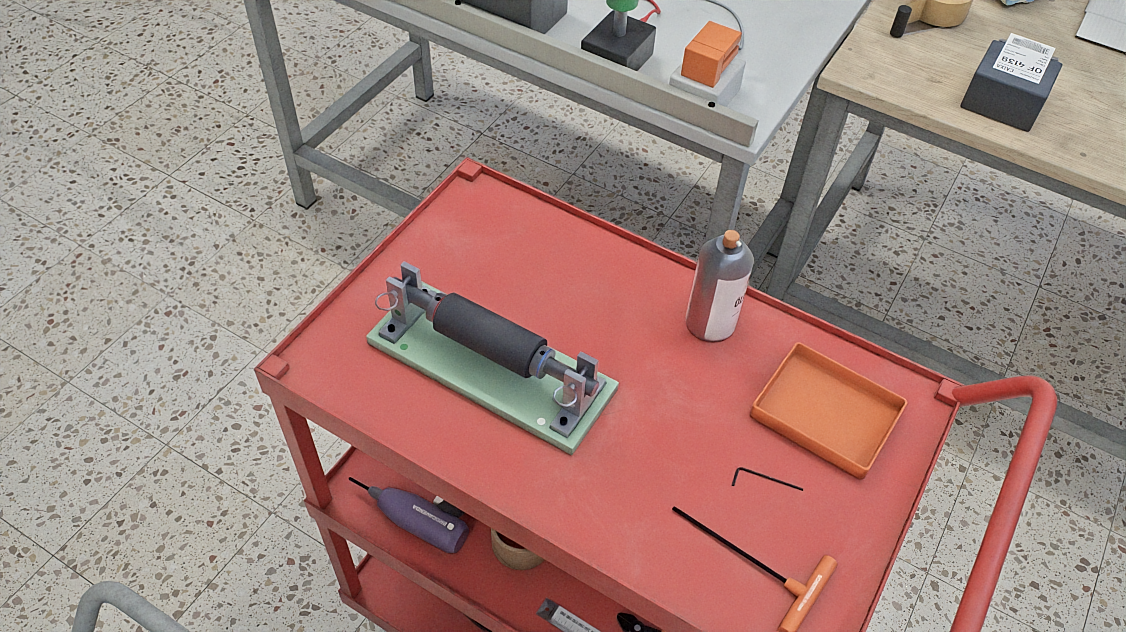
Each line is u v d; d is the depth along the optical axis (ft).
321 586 6.203
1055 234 8.405
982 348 7.597
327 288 7.737
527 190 4.538
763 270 8.024
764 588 3.376
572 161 8.761
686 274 4.267
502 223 4.420
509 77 9.475
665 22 5.816
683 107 5.193
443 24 5.730
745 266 3.717
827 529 3.525
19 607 6.049
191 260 7.868
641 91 5.275
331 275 7.822
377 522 4.684
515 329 3.674
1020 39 5.417
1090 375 7.471
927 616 6.224
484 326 3.679
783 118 5.356
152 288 7.672
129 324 7.444
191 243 7.982
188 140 8.751
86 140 8.703
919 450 3.748
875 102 5.485
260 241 8.023
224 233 8.064
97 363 7.209
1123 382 7.440
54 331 7.377
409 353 3.883
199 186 8.395
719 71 5.095
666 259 4.318
